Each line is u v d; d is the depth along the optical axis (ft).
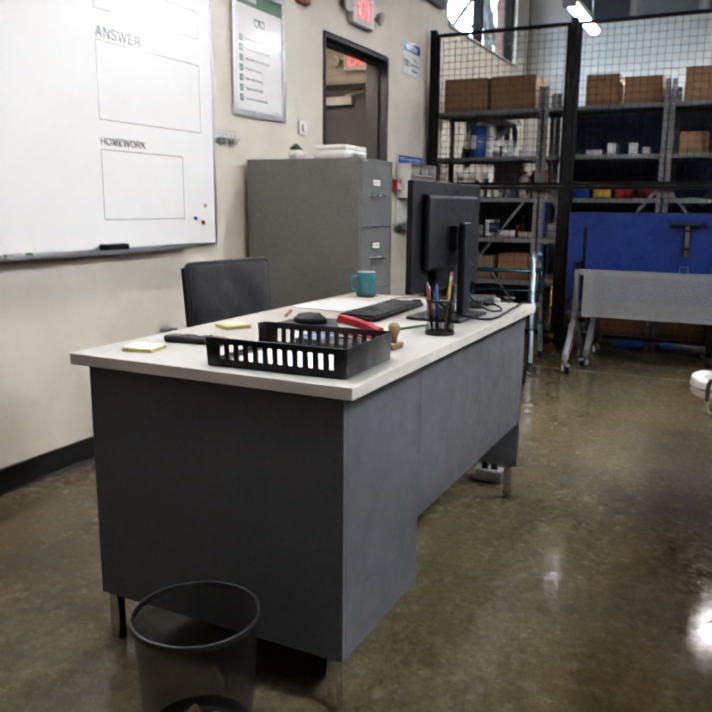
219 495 5.665
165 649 4.652
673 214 16.449
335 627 5.400
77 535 8.441
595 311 16.805
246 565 5.665
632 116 20.165
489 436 8.315
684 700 5.701
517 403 9.301
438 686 5.842
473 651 6.306
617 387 15.620
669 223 16.521
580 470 10.669
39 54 9.442
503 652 6.295
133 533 6.128
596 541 8.404
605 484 10.138
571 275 17.664
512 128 27.866
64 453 10.456
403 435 6.058
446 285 8.038
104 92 10.441
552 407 14.015
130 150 10.982
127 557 6.205
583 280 16.806
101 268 10.759
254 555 5.615
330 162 12.640
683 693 5.783
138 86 11.003
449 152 22.168
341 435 5.109
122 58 10.676
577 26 18.666
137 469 5.989
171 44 11.535
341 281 12.925
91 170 10.366
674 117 18.184
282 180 13.098
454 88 20.556
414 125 20.210
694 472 10.629
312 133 15.566
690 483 10.202
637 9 27.393
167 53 11.476
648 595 7.242
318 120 15.732
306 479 5.295
